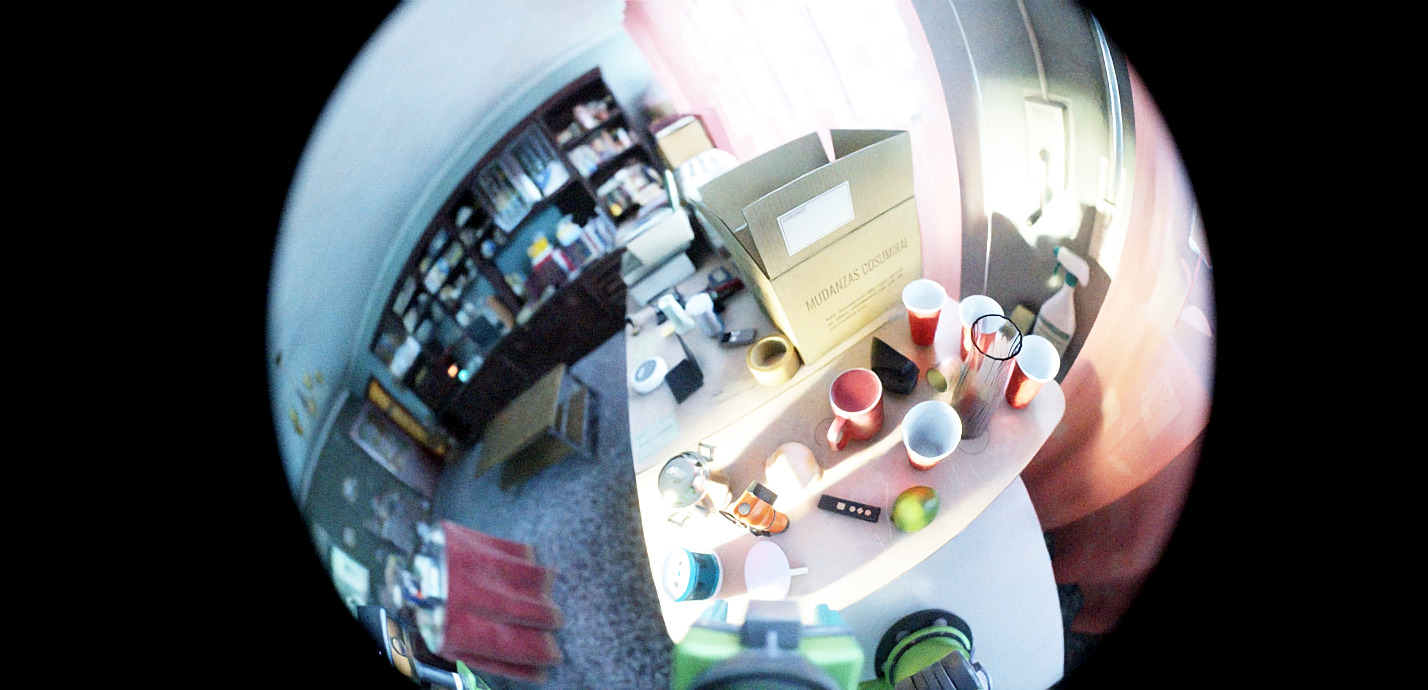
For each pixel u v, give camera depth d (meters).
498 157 1.570
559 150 1.783
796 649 0.087
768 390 0.594
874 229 0.460
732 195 0.606
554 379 1.797
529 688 0.487
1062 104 0.153
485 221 1.994
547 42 1.068
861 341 0.578
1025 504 0.301
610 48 1.567
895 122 0.436
